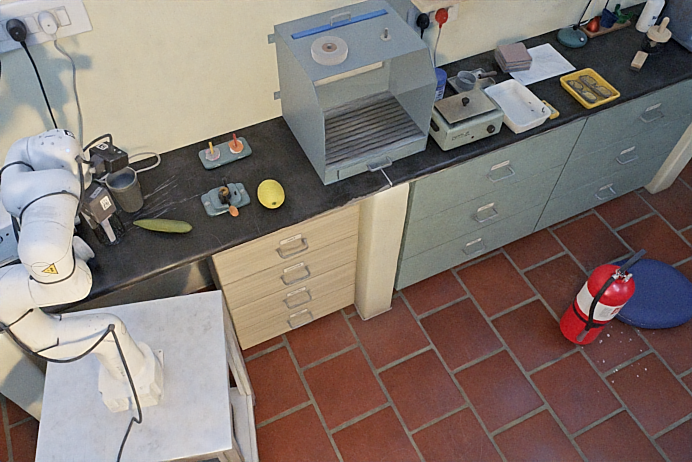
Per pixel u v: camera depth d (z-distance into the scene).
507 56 2.022
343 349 2.275
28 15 1.297
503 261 2.533
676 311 2.313
